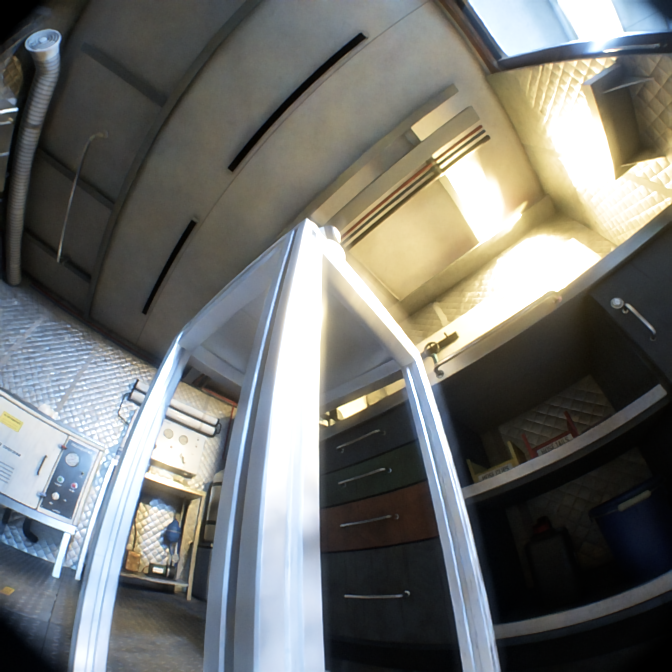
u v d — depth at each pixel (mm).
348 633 499
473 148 1244
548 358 801
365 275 1865
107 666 192
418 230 1704
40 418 982
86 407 1588
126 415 1846
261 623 64
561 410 950
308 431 154
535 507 811
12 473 701
